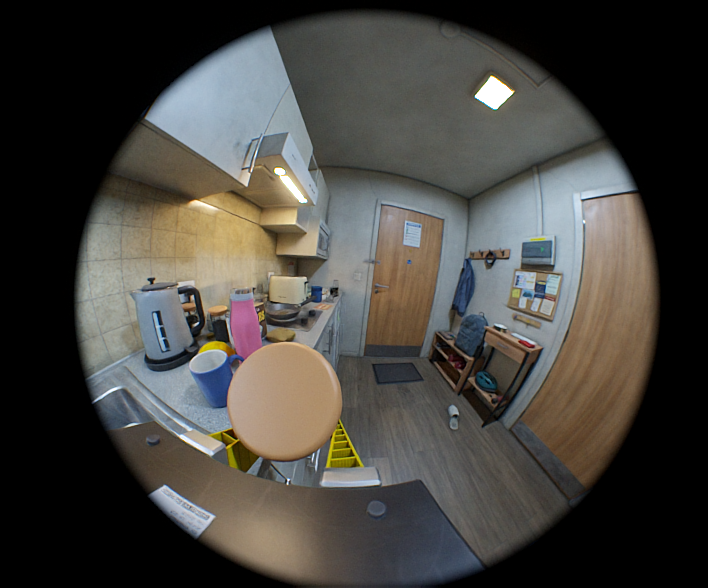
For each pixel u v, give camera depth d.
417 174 1.310
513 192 0.826
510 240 0.985
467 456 0.582
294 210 0.776
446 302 1.837
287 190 0.557
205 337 0.338
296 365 0.071
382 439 0.799
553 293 0.590
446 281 1.767
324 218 1.411
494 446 0.589
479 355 1.166
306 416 0.053
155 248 0.174
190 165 0.125
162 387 0.111
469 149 0.717
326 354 0.931
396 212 1.519
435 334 1.889
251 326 0.264
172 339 0.179
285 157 0.328
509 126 0.332
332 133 0.797
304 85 0.306
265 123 0.234
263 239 0.846
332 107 0.522
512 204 0.877
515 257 0.949
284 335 0.453
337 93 0.405
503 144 0.502
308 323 0.631
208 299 0.456
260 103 0.159
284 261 1.239
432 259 1.685
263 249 0.872
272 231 0.937
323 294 1.280
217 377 0.157
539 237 0.648
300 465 0.296
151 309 0.130
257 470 0.092
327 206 1.439
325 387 0.065
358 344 1.866
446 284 1.776
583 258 0.344
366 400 1.181
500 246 1.119
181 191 0.194
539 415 0.487
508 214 0.953
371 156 1.114
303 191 0.584
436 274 1.734
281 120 0.290
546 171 0.425
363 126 0.721
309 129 0.721
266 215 0.759
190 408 0.120
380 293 1.732
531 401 0.600
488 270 1.308
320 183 1.019
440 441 0.751
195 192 0.235
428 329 1.891
